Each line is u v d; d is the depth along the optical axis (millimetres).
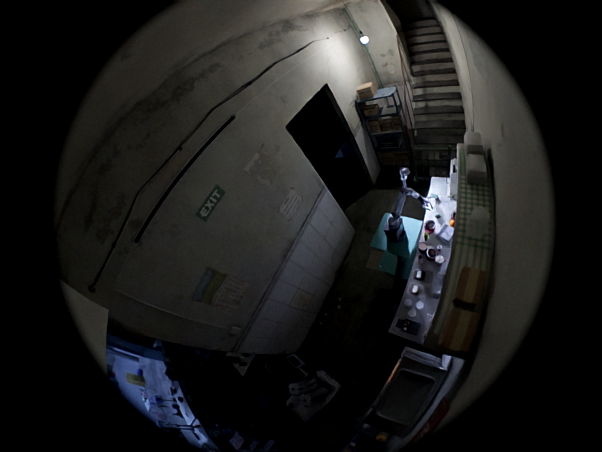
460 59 1207
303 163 1994
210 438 1281
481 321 525
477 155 846
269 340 1983
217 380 2729
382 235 2067
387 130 2820
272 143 1657
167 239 1111
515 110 309
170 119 985
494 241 661
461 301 591
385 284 2406
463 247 758
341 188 4023
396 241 1899
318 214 2313
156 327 1043
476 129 1263
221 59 1113
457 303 641
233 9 554
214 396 2496
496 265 558
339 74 2250
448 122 2448
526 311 198
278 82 1566
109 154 727
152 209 990
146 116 856
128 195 875
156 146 960
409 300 1403
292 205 1962
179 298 1198
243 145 1448
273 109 1593
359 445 798
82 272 625
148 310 1005
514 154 411
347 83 2422
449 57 2106
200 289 1327
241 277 1615
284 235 1942
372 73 3044
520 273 303
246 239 1609
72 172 448
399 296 2201
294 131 5372
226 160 1364
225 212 1429
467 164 890
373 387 1647
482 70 561
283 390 2135
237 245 1549
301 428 1600
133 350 3041
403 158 3115
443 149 2139
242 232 1570
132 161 859
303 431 1554
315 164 5166
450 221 1534
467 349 425
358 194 3653
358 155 3029
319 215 2331
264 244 1765
